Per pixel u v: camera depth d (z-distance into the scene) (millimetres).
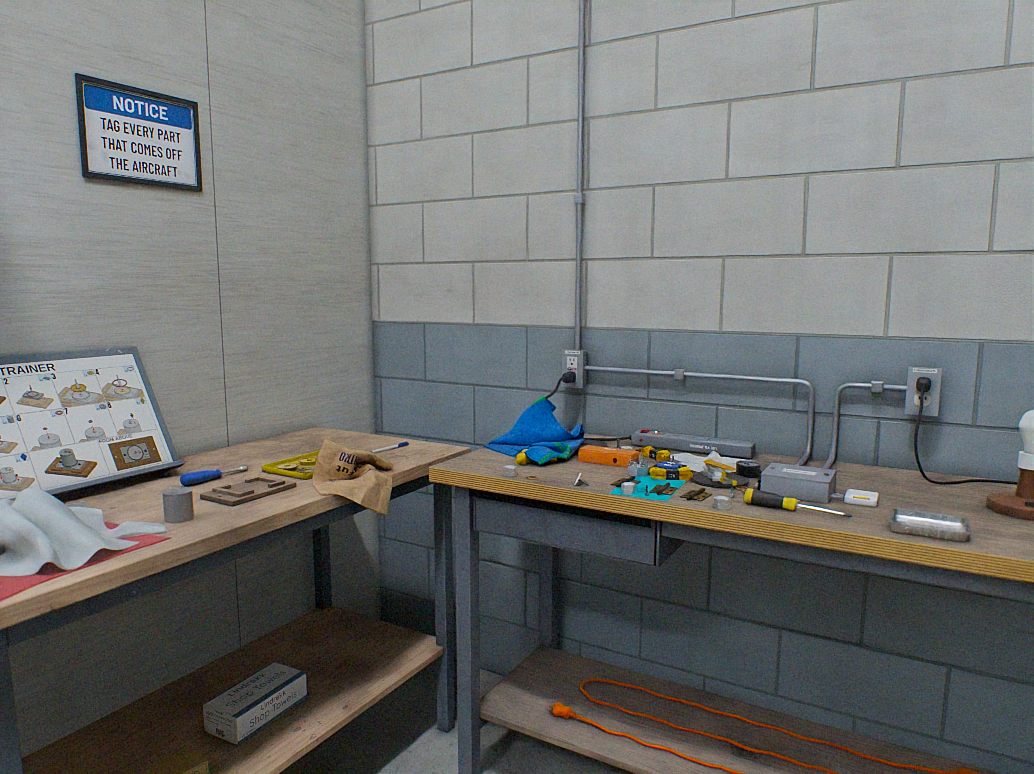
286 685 1803
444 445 2121
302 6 2218
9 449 1501
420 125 2394
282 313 2246
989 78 1595
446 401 2481
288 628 2255
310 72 2267
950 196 1662
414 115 2401
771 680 2021
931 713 1818
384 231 2527
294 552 2364
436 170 2384
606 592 2255
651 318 2069
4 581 1129
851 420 1831
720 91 1894
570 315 2200
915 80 1668
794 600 1961
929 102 1659
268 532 1518
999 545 1238
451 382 2460
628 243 2076
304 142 2269
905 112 1686
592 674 2102
